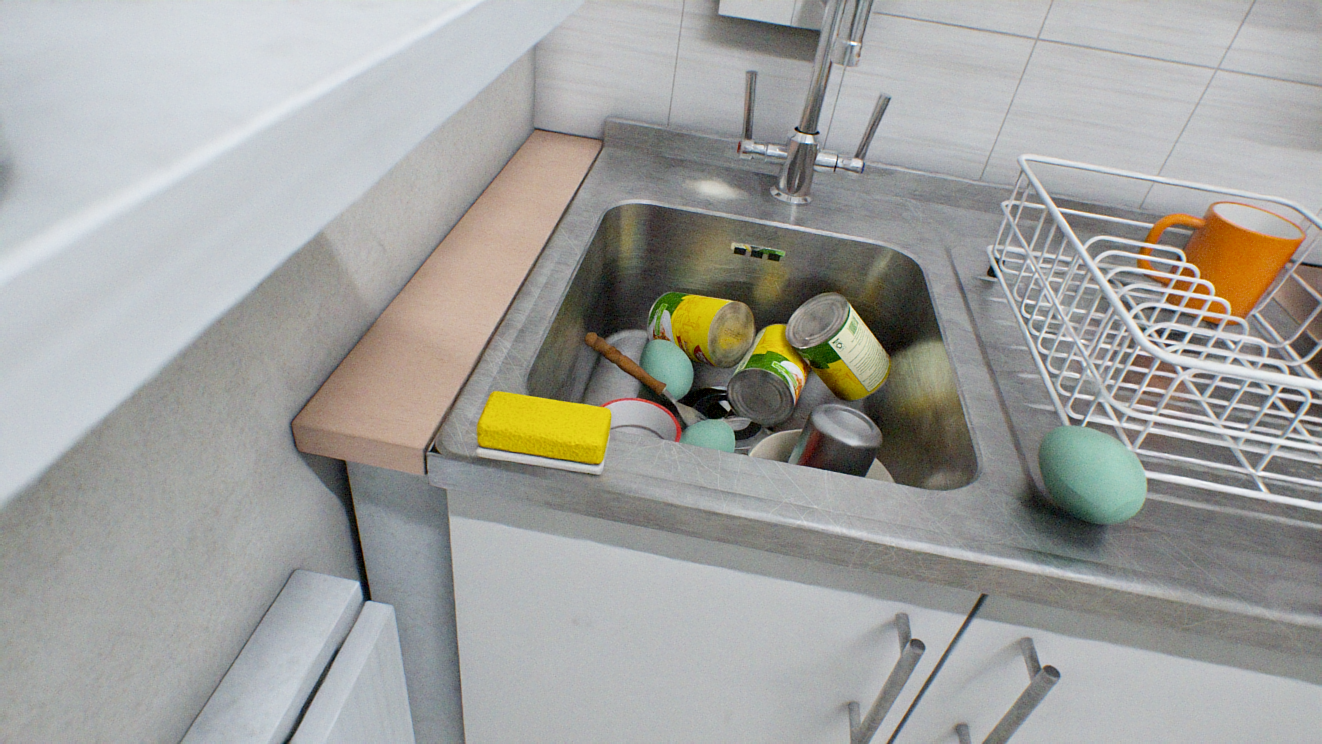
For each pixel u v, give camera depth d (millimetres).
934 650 577
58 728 351
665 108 941
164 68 106
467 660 684
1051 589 487
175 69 107
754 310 905
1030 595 493
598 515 508
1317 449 502
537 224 769
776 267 871
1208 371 519
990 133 902
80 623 352
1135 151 890
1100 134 885
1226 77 830
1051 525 513
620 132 947
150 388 369
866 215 891
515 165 880
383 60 126
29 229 70
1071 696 586
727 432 706
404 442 500
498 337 605
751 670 628
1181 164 891
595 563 574
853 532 485
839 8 767
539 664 671
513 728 748
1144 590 477
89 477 341
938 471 631
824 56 797
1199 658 538
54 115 90
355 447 507
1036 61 848
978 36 842
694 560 555
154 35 117
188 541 422
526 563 586
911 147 926
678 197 866
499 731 756
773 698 649
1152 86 846
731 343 829
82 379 76
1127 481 486
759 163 944
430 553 626
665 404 837
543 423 487
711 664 632
